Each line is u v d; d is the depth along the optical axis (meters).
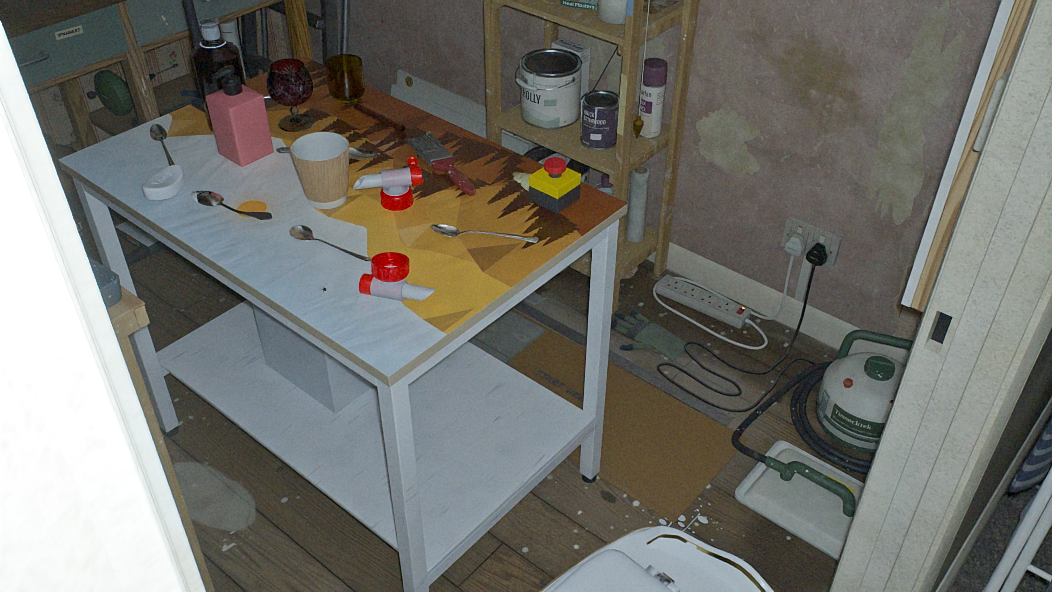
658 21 2.282
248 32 3.385
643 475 2.259
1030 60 0.938
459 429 2.063
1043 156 0.962
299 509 2.183
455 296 1.561
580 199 1.782
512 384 2.170
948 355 1.144
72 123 3.052
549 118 2.557
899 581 1.399
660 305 2.743
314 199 1.738
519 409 2.110
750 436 2.360
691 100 2.521
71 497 0.114
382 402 1.494
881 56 2.130
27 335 0.110
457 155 1.899
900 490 1.296
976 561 2.090
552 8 2.327
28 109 0.210
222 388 2.156
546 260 1.637
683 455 2.307
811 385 2.454
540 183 1.732
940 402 1.184
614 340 2.627
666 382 2.498
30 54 2.378
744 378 2.517
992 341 1.111
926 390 1.204
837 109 2.261
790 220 2.476
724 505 2.198
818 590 2.030
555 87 2.501
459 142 1.938
